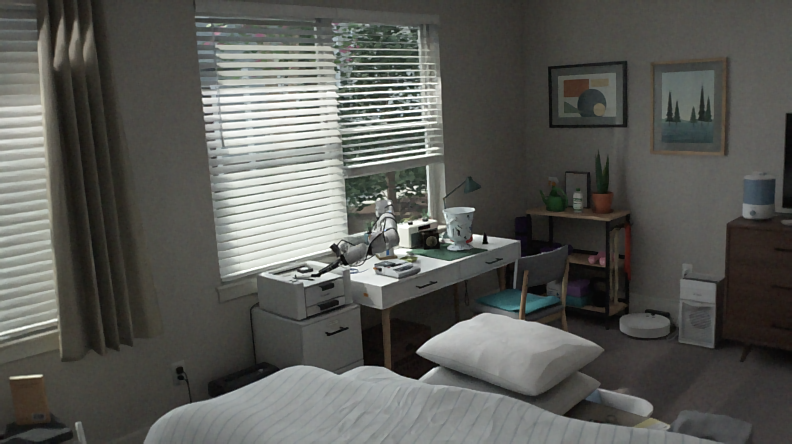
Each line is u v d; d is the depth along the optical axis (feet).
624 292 16.301
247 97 11.561
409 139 14.399
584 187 16.296
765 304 12.621
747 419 10.986
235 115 11.416
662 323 14.911
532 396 8.147
